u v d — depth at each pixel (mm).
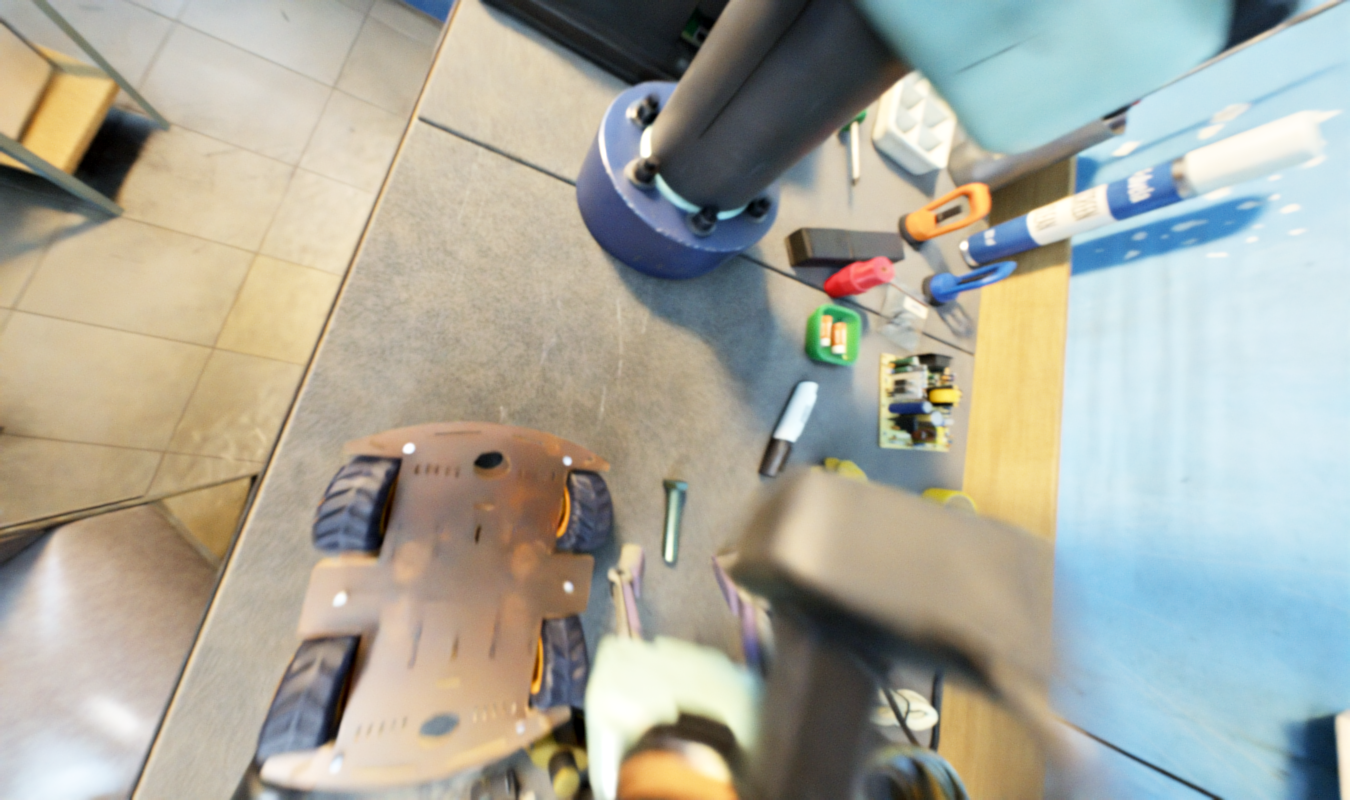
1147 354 306
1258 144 245
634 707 67
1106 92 101
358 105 919
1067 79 100
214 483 645
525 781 200
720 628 253
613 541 227
